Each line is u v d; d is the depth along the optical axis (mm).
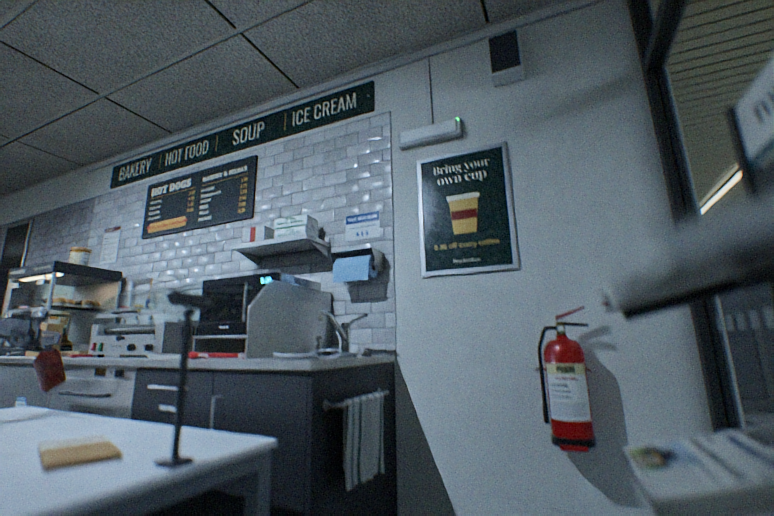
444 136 1957
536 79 1858
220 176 2641
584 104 1737
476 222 1826
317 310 1946
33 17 1912
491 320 1717
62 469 825
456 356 1749
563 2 1880
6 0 1811
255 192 2491
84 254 2680
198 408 1420
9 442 1069
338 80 2367
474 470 1619
